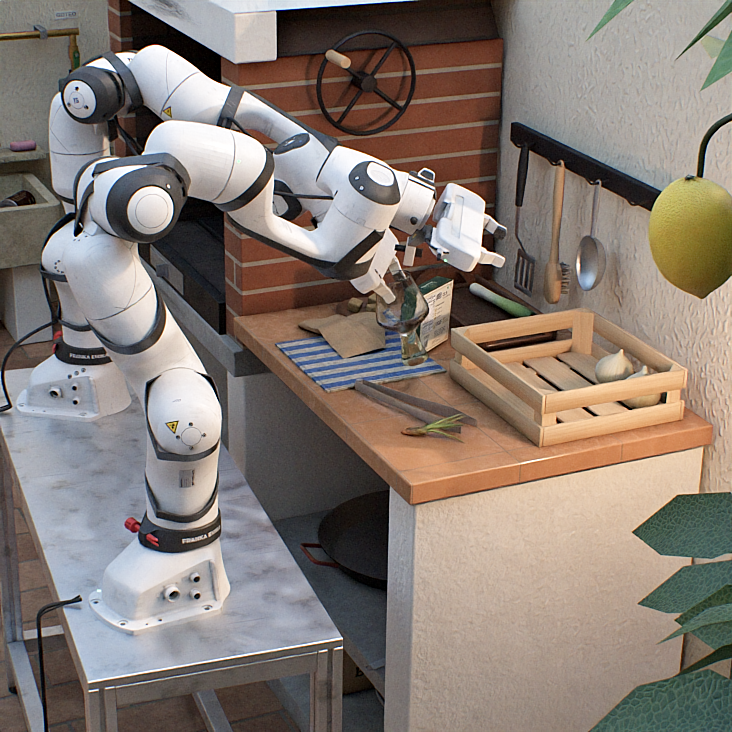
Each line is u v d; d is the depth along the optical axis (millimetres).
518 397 2964
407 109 3467
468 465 2854
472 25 3459
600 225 3288
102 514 2898
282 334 3390
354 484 3763
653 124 3069
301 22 3317
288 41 3299
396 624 2982
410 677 2969
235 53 3231
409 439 2945
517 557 2970
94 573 2712
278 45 3289
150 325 2427
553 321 3254
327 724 2608
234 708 3694
